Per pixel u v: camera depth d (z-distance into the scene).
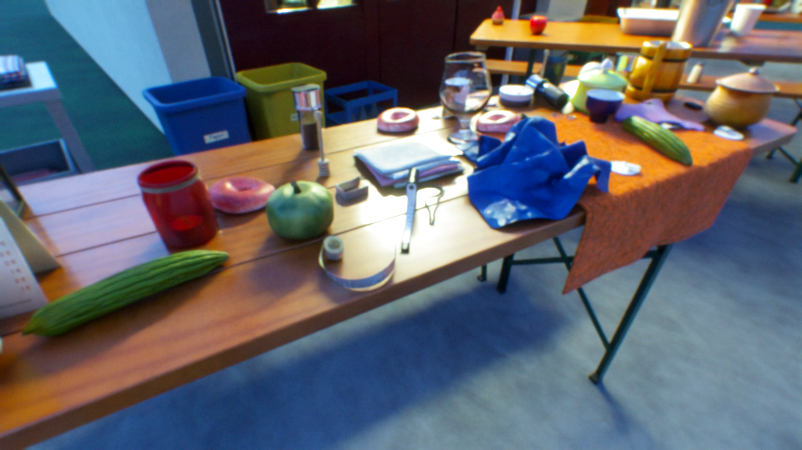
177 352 0.370
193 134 1.775
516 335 1.333
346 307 0.425
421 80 3.113
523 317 1.399
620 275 1.579
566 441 1.045
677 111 0.922
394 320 1.388
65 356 0.367
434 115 0.894
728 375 1.207
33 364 0.360
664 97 0.962
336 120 2.674
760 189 2.144
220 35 2.032
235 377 1.204
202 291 0.437
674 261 1.649
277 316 0.407
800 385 1.178
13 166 1.609
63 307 0.375
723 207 1.994
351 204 0.586
